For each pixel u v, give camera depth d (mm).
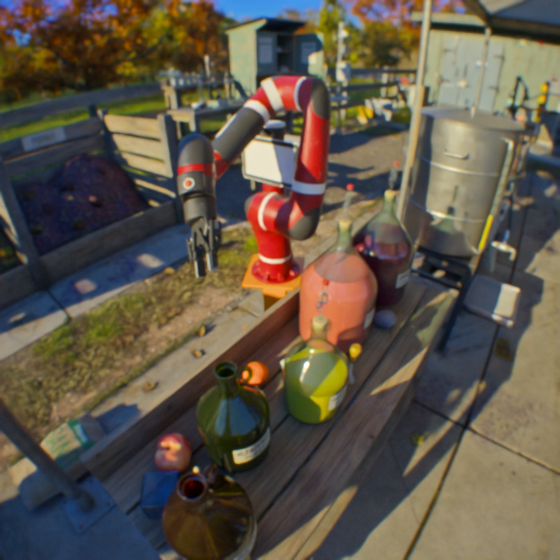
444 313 1202
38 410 1489
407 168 2727
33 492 1080
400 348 1068
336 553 1032
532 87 6468
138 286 2378
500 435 1368
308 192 1041
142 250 2781
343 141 5914
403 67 34941
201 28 9580
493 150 1253
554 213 3461
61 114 10873
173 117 3852
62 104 3052
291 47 4540
